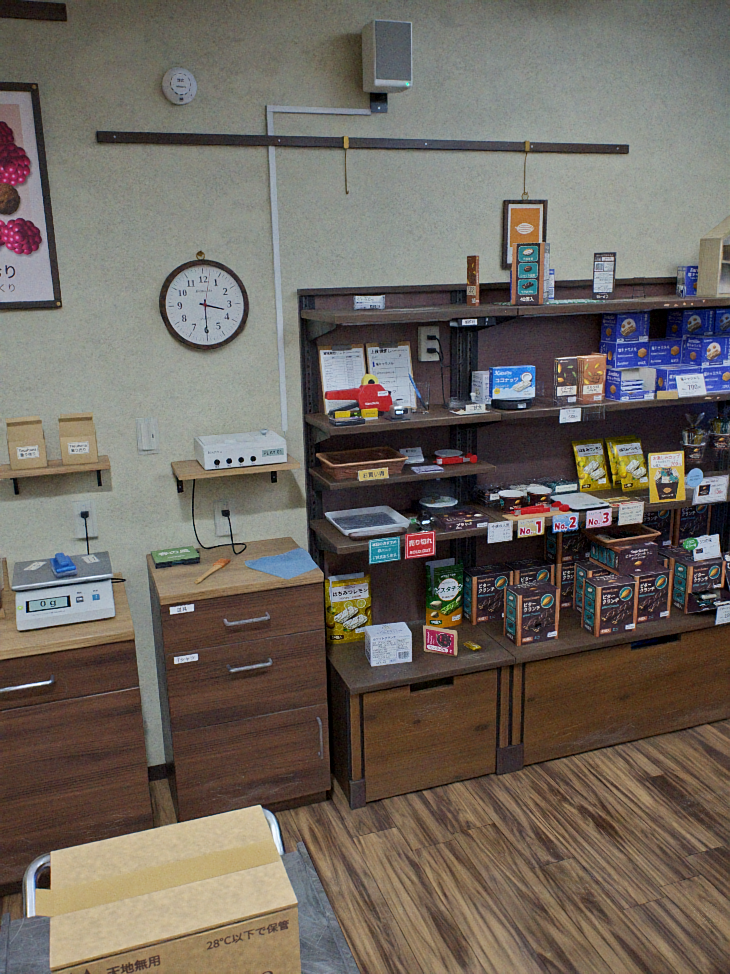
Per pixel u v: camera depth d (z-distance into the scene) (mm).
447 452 3077
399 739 2885
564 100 2995
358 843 2713
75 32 2457
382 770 2891
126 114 2549
